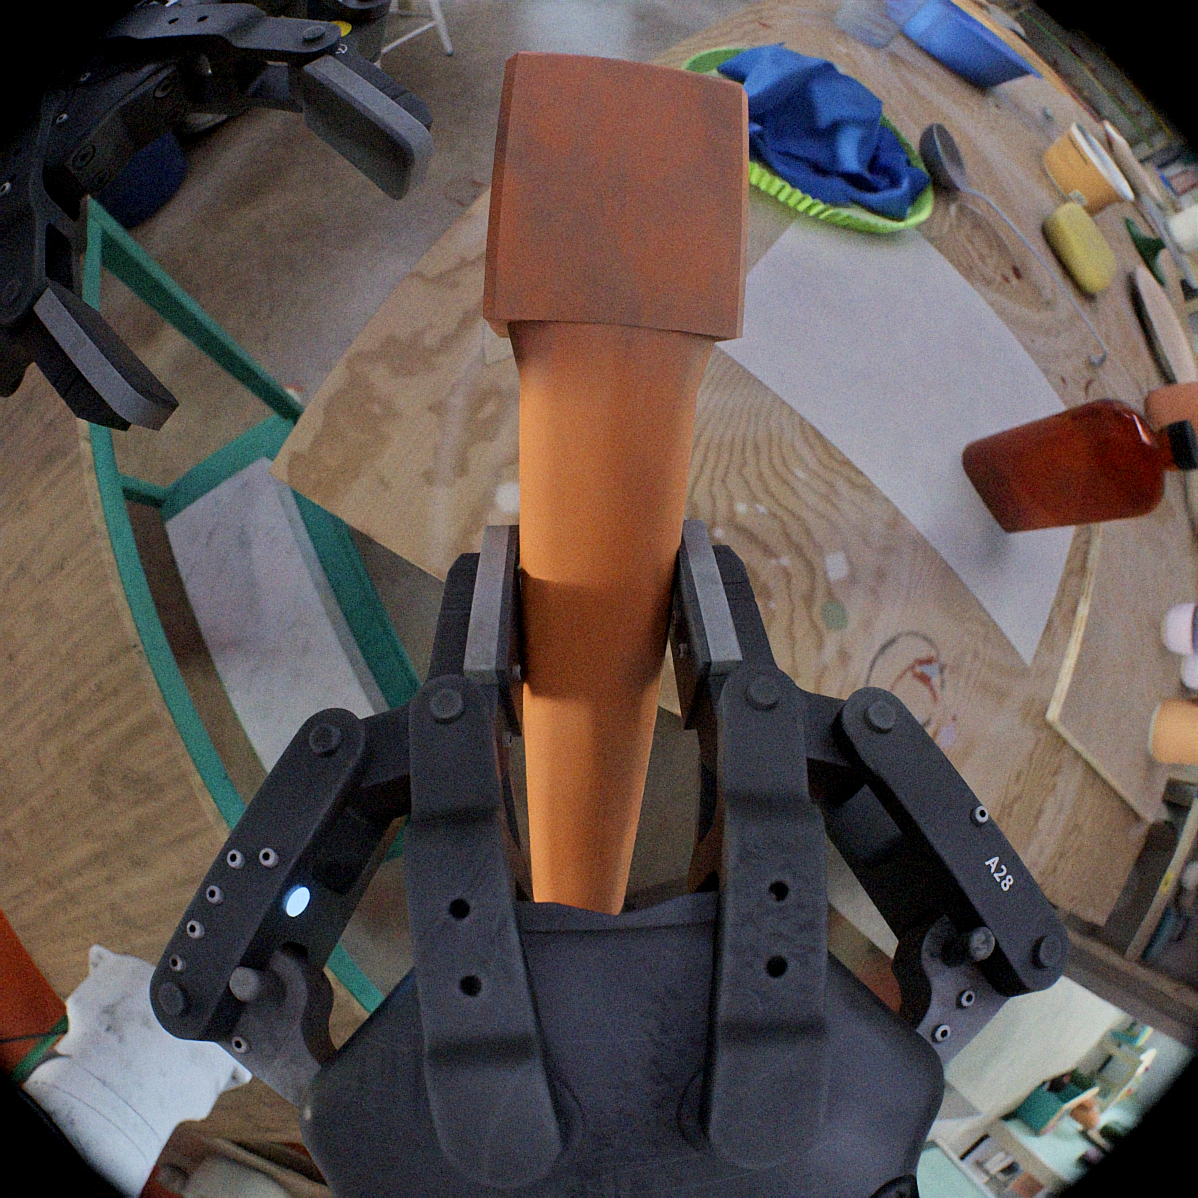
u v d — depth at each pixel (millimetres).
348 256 1141
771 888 55
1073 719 371
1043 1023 1655
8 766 235
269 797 63
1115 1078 1776
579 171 65
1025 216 402
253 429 989
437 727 72
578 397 81
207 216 1059
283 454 290
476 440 308
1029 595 375
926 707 355
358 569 1030
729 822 58
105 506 277
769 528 334
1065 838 397
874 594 347
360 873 74
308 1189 434
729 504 330
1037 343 388
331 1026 280
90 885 248
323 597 939
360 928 1149
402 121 65
